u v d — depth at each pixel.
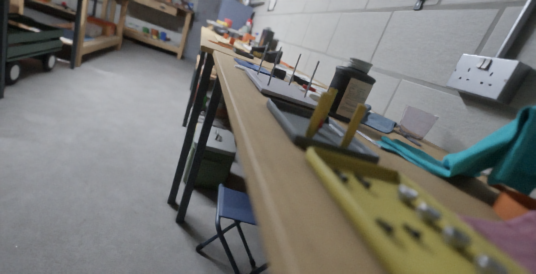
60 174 1.327
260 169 0.236
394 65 1.022
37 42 2.283
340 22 1.499
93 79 2.716
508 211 0.344
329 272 0.148
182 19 5.815
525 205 0.413
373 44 1.175
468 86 0.688
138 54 4.588
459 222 0.248
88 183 1.337
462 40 0.784
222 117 3.009
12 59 1.900
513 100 0.627
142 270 1.013
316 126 0.361
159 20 5.746
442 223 0.257
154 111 2.496
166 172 1.658
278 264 0.156
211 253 1.200
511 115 0.624
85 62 3.143
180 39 5.952
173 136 2.152
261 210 0.201
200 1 5.399
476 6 0.770
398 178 0.324
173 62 5.015
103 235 1.094
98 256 1.004
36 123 1.659
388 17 1.123
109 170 1.486
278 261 0.157
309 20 1.942
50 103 1.952
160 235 1.194
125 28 5.210
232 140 1.746
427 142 0.766
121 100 2.465
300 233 0.171
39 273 0.880
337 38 1.487
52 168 1.347
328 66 1.510
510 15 0.677
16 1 2.591
